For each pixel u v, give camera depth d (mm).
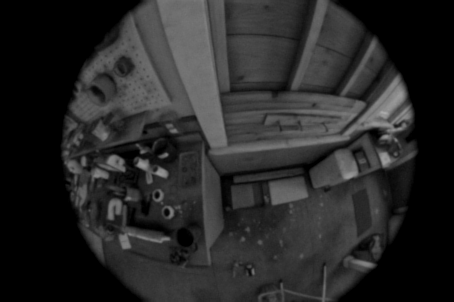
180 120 475
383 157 596
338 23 162
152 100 325
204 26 171
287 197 1307
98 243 704
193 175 530
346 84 365
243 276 902
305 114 522
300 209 1241
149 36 159
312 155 1144
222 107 448
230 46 284
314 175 1297
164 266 888
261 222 1196
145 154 529
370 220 1014
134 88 260
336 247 956
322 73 370
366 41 162
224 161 982
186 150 592
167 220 437
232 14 191
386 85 271
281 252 1025
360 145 1114
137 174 519
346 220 1105
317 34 203
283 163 1252
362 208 1134
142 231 359
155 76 253
